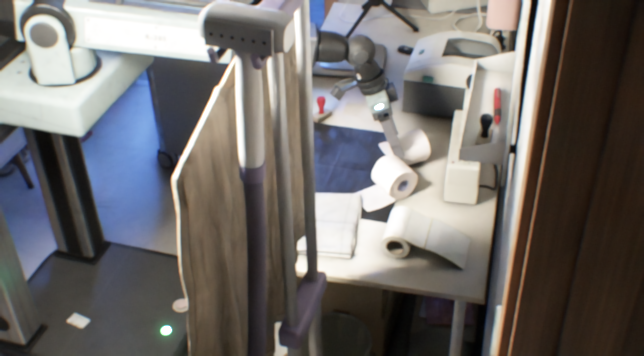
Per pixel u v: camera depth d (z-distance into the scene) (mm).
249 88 992
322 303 2414
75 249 2473
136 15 1751
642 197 675
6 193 3186
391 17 2673
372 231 1868
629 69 609
